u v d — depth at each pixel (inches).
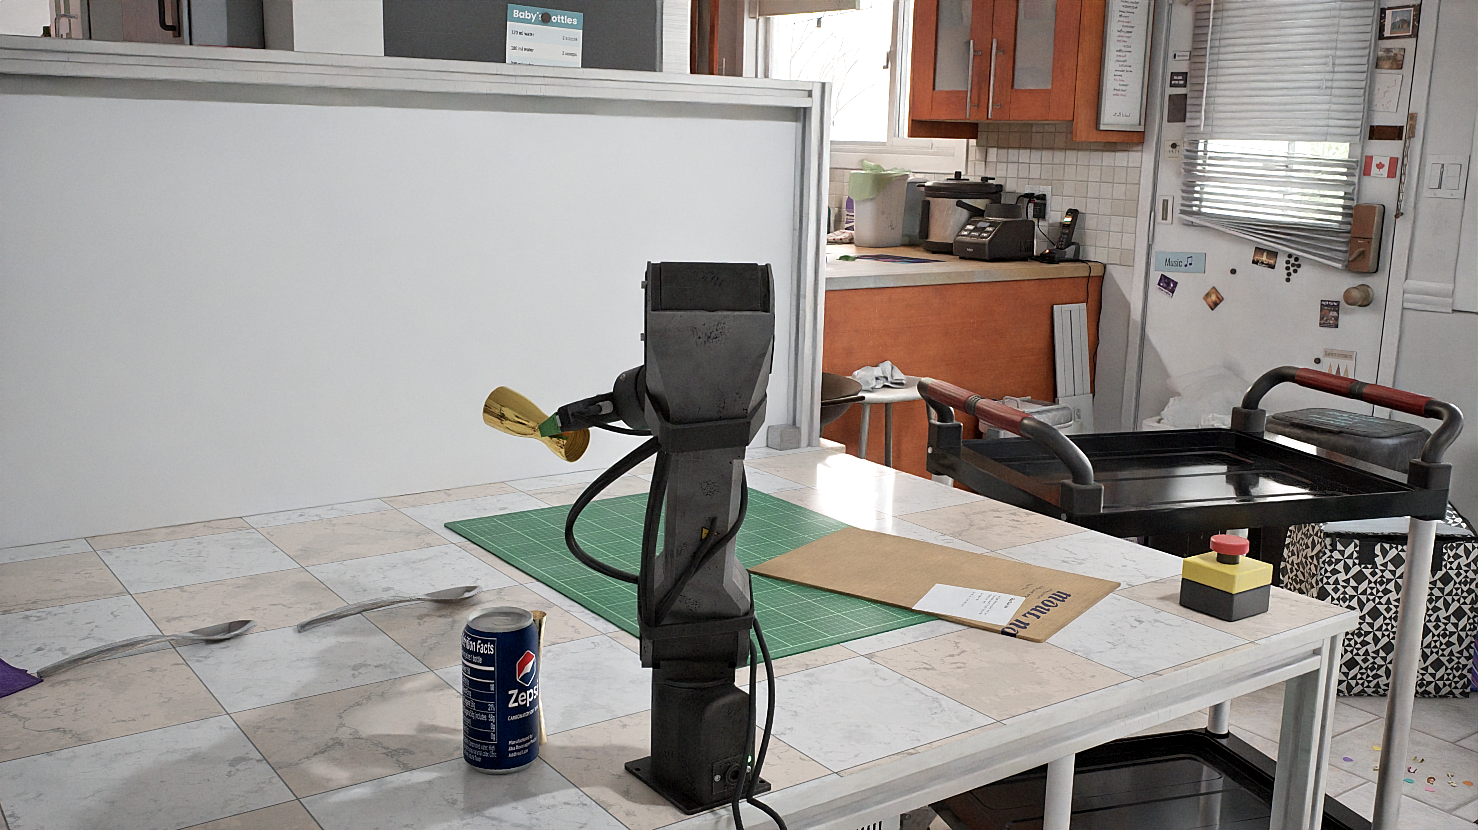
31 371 63.04
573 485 77.79
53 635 53.09
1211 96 165.34
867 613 57.67
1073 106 167.25
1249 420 100.83
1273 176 159.94
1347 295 152.38
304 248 69.31
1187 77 169.35
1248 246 164.74
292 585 59.59
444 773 42.53
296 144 68.17
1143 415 179.69
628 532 68.54
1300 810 60.75
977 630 56.25
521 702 42.13
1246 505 80.65
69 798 40.35
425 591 59.26
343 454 72.40
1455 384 146.20
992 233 179.60
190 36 75.35
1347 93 151.42
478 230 74.61
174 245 65.68
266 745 44.13
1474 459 145.33
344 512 71.13
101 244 63.81
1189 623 57.74
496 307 76.04
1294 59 156.32
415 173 71.99
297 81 66.13
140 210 64.53
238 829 38.82
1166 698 53.12
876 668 51.91
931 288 164.89
